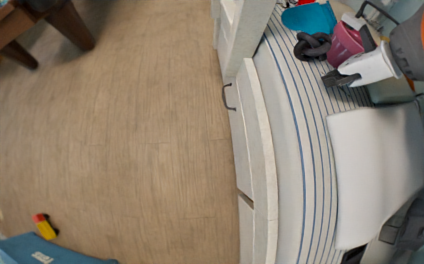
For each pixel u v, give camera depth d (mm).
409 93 268
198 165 762
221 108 839
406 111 257
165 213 695
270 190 335
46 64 982
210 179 743
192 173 751
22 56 758
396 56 98
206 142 792
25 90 919
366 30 133
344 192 224
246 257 469
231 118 729
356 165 222
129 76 902
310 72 326
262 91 422
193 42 968
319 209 242
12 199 650
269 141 367
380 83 275
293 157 296
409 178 200
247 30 315
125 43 985
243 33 327
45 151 776
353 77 191
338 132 255
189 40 974
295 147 292
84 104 859
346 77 201
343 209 214
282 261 251
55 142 794
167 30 1009
